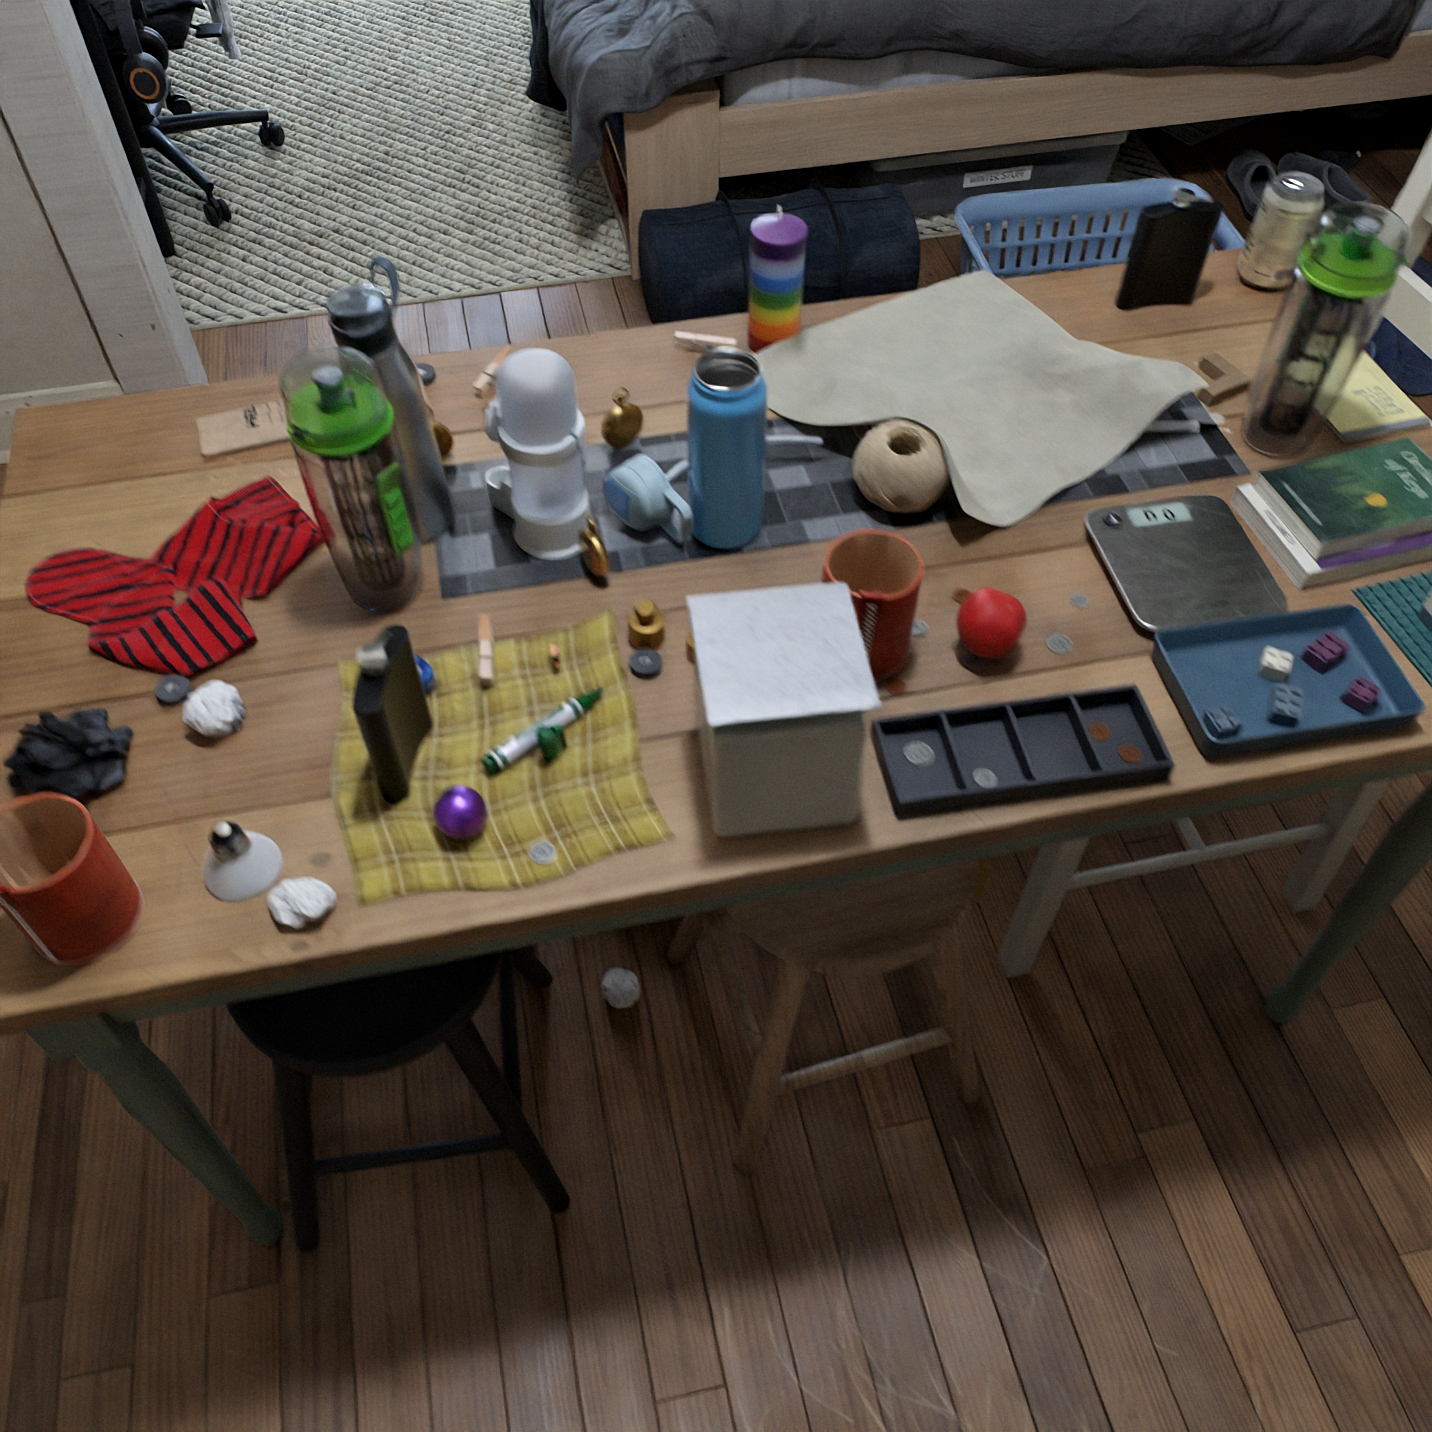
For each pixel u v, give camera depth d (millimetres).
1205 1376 1493
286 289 2837
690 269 2570
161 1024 1763
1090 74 2711
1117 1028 1760
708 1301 1554
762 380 1166
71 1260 1573
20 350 2347
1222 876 1908
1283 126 3270
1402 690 1145
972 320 1518
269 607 1235
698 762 1122
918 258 2638
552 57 2709
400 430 1177
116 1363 1502
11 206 2149
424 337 2724
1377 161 3165
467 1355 1507
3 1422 1464
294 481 1346
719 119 2613
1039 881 1630
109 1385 1488
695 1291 1551
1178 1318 1532
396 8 3687
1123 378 1354
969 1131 1671
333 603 1238
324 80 3423
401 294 2810
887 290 2677
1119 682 1177
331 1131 1672
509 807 1090
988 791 1075
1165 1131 1671
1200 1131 1674
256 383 1447
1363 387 1432
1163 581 1231
